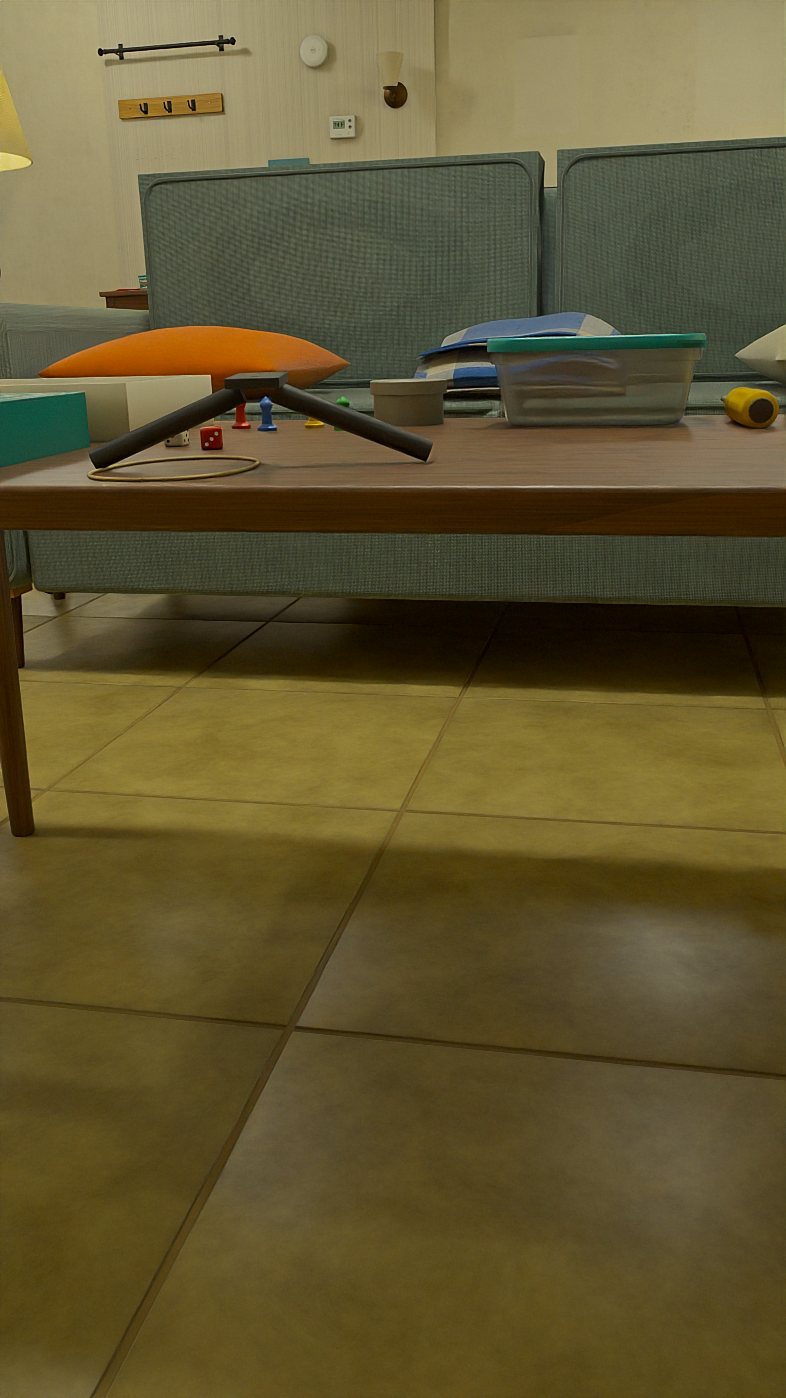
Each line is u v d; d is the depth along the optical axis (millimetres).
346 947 1045
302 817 1335
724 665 1902
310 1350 626
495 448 805
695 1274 671
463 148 5292
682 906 1104
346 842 1265
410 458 751
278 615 2344
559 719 1654
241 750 1561
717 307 2033
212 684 1869
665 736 1573
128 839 1287
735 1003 941
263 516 630
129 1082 860
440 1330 637
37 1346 633
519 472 656
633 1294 658
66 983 997
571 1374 608
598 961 1010
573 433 914
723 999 948
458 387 1700
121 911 1122
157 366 1779
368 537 1745
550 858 1213
